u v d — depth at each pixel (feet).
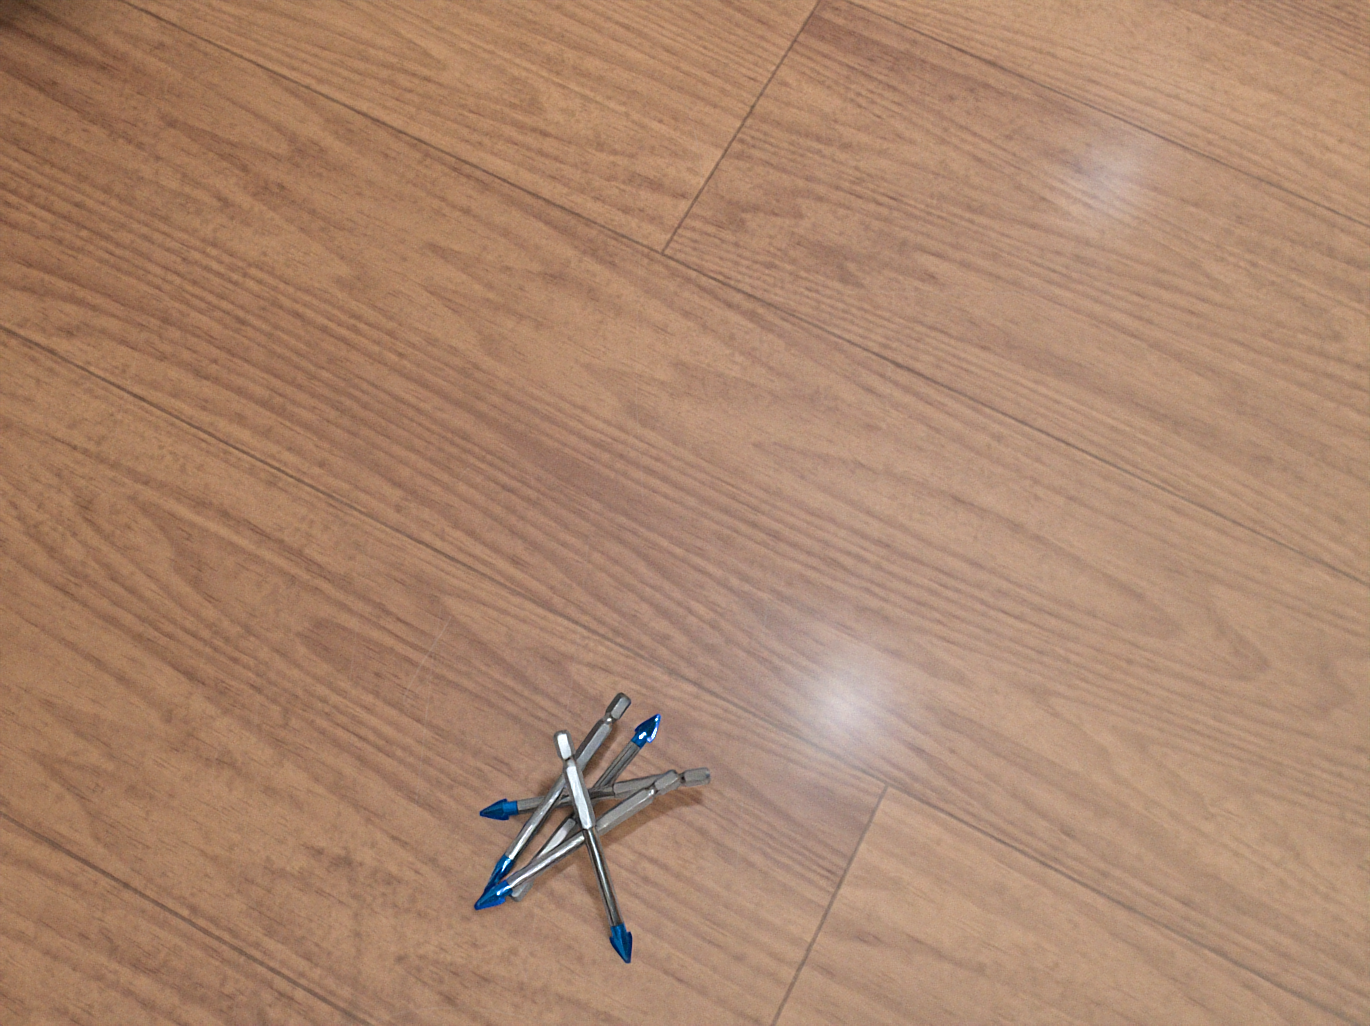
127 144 2.426
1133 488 2.253
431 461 2.232
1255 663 2.154
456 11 2.548
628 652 2.130
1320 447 2.289
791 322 2.341
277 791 2.040
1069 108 2.513
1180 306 2.375
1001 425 2.285
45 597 2.133
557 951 1.973
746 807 2.053
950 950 1.990
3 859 1.995
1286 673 2.150
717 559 2.188
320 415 2.255
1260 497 2.254
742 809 2.051
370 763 2.059
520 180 2.424
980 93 2.519
